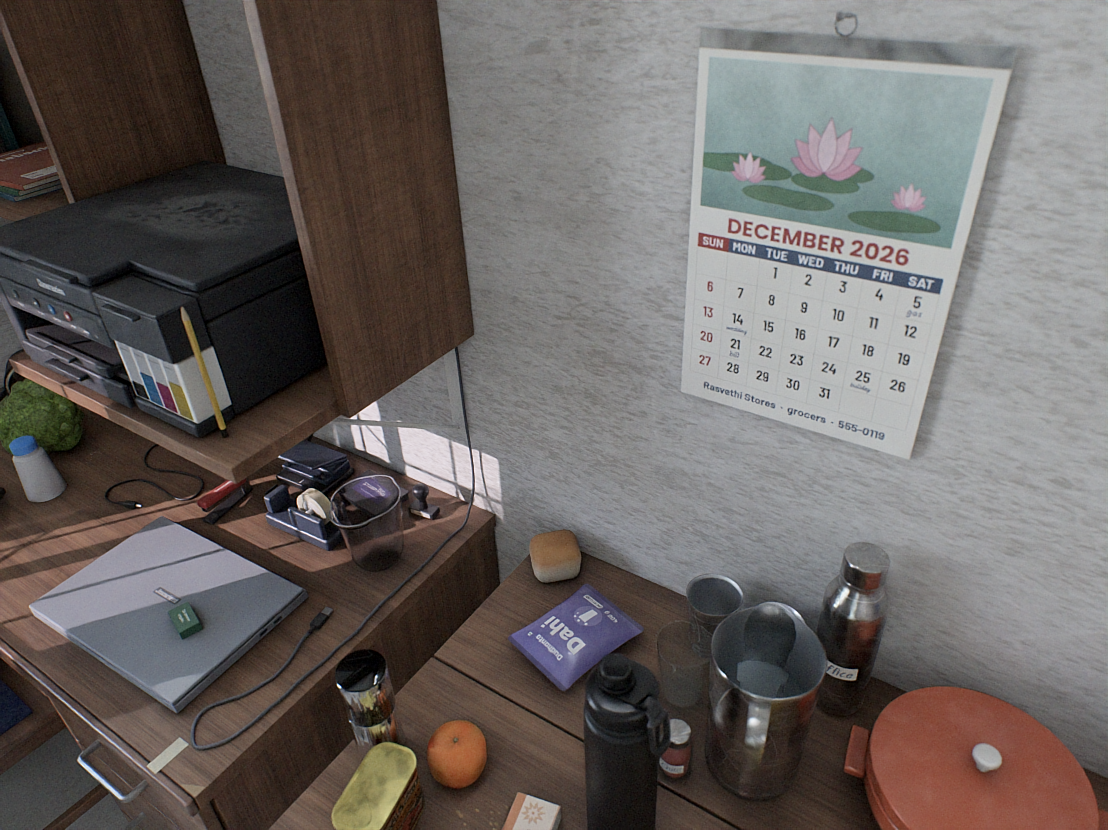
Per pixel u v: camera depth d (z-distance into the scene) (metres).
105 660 1.061
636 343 0.958
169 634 1.080
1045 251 0.666
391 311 0.954
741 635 0.883
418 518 1.292
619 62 0.794
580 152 0.870
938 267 0.710
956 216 0.681
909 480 0.844
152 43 1.087
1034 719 0.851
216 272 0.844
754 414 0.914
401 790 0.820
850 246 0.745
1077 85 0.600
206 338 0.853
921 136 0.666
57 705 1.139
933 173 0.674
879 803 0.803
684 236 0.850
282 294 0.920
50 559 1.246
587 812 0.840
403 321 0.977
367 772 0.841
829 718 0.962
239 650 1.065
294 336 0.953
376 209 0.887
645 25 0.761
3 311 1.669
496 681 1.025
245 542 1.261
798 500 0.939
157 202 1.039
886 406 0.804
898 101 0.662
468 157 0.961
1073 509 0.761
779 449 0.918
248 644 1.076
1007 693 0.909
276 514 1.277
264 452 0.874
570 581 1.164
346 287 0.882
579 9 0.790
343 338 0.901
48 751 1.810
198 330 0.842
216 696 1.023
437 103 0.920
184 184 1.098
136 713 1.006
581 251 0.936
